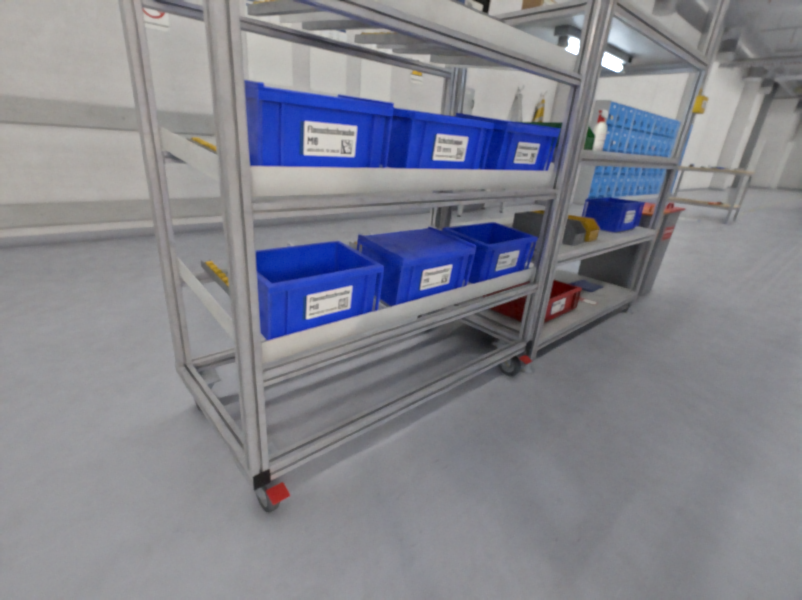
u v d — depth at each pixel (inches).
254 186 28.40
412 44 46.47
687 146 416.76
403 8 31.70
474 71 205.95
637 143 324.95
